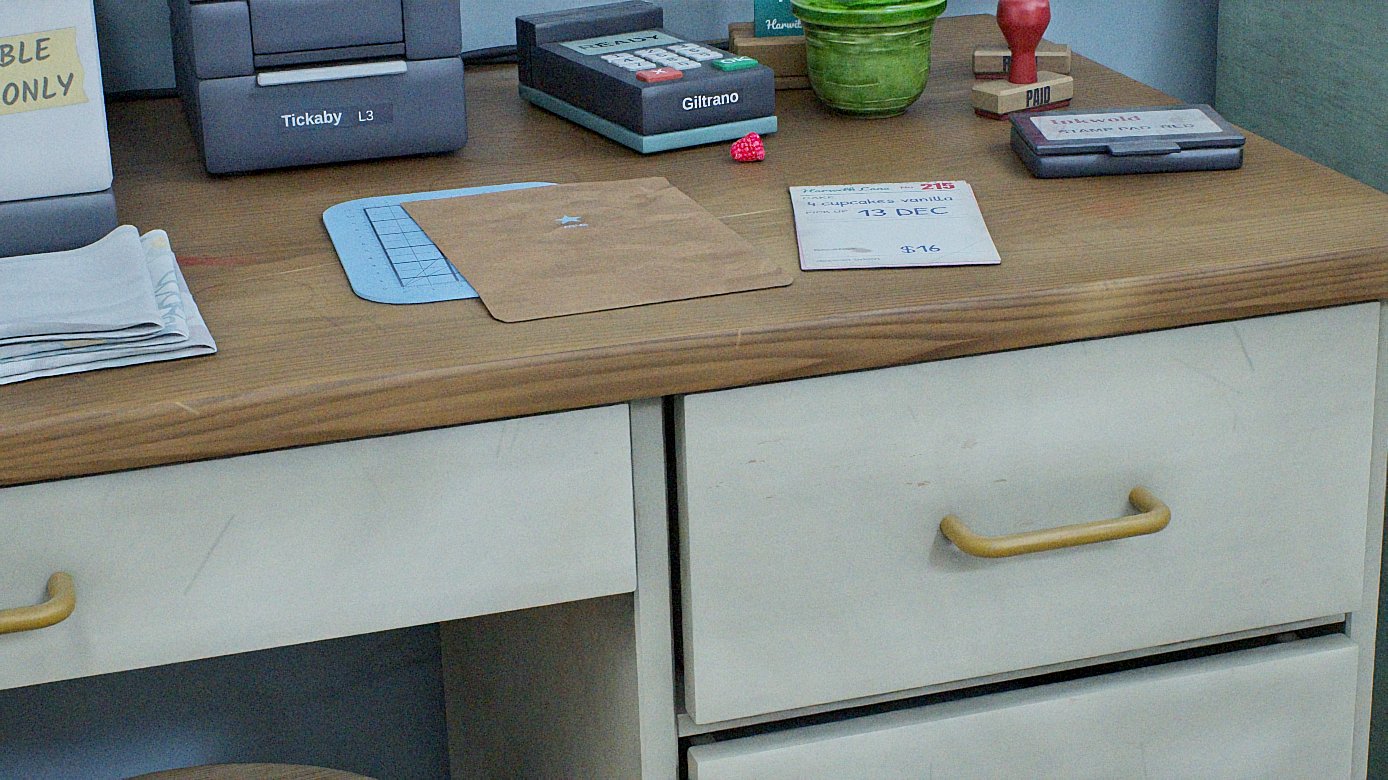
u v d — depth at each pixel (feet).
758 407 3.677
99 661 3.503
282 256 3.993
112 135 4.793
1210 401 3.902
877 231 3.985
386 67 4.416
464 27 5.333
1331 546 4.057
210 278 3.894
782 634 3.810
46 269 3.817
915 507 3.807
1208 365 3.880
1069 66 4.945
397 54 4.439
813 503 3.754
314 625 3.581
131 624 3.499
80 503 3.423
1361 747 4.282
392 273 3.856
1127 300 3.756
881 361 3.668
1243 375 3.905
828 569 3.797
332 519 3.538
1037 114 4.455
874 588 3.831
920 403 3.753
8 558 3.417
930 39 4.680
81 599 3.466
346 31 4.401
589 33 4.852
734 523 3.726
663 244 3.953
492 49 5.237
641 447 3.708
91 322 3.558
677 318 3.630
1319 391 3.956
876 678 3.883
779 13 4.951
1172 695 4.058
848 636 3.845
